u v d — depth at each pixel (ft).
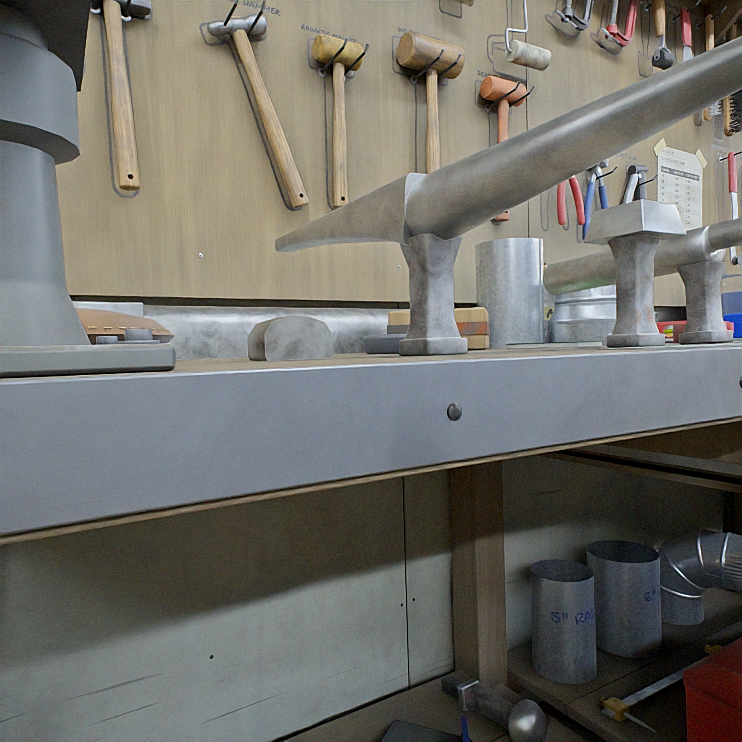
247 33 3.287
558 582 3.894
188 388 0.798
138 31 3.066
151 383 0.773
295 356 1.518
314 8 3.582
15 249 0.840
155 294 3.121
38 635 2.964
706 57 0.973
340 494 3.844
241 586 3.504
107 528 3.119
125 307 2.462
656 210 2.031
